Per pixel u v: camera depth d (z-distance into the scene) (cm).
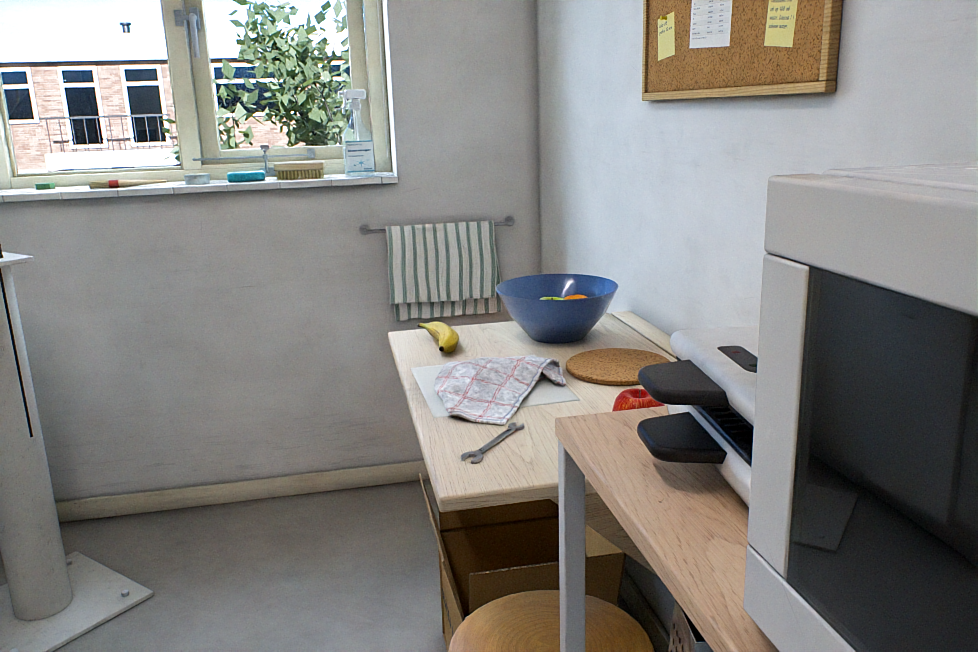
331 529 241.4
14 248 229.8
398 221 249.7
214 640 191.9
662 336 163.1
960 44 84.0
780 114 118.0
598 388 134.5
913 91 91.2
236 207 239.1
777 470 45.5
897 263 34.4
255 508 255.9
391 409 264.6
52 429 244.5
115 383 244.8
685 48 144.0
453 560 186.5
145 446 251.4
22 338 189.5
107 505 252.2
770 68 117.5
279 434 259.1
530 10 241.9
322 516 249.4
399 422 266.3
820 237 39.7
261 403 255.4
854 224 37.0
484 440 115.1
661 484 71.4
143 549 233.6
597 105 195.7
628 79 174.8
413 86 240.6
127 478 252.8
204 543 235.8
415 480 271.0
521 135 250.7
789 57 112.5
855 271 37.2
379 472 267.7
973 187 34.2
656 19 155.1
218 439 255.5
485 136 248.6
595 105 197.1
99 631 196.7
